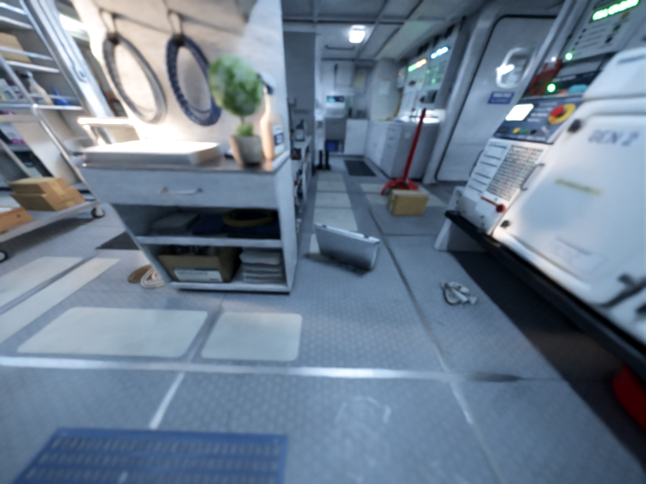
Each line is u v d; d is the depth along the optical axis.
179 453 0.545
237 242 0.821
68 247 1.357
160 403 0.642
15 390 0.662
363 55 3.412
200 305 0.973
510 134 0.903
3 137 1.945
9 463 0.525
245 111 0.573
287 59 2.632
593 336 0.591
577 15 1.173
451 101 2.290
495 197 0.971
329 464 0.538
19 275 1.116
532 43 2.003
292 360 0.763
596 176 0.595
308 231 1.624
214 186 0.646
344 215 1.908
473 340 0.853
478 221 1.072
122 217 0.762
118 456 0.541
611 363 0.784
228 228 0.830
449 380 0.719
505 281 1.174
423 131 2.605
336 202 2.195
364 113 4.227
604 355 0.811
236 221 0.843
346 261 1.293
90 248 1.353
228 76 0.491
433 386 0.702
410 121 2.539
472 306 1.009
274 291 1.063
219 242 0.823
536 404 0.664
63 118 2.148
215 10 0.608
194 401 0.648
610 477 0.530
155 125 0.806
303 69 2.691
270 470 0.526
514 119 0.901
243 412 0.627
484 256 1.387
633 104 0.531
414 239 1.560
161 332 0.847
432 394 0.681
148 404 0.639
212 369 0.729
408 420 0.621
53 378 0.694
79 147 2.297
